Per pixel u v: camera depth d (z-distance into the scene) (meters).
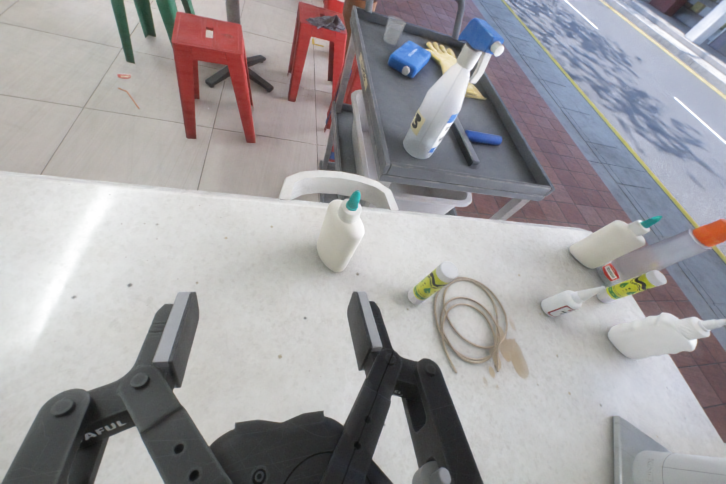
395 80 0.789
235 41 1.282
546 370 0.394
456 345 0.375
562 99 3.396
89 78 1.522
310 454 0.093
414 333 0.367
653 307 1.857
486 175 0.672
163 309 0.124
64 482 0.077
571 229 0.590
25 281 0.279
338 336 0.337
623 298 0.519
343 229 0.304
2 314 0.261
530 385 0.375
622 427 0.370
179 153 1.434
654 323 0.401
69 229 0.315
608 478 0.340
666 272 2.113
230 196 0.401
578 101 3.518
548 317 0.445
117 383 0.099
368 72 0.712
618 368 0.431
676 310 1.909
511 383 0.369
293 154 1.658
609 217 2.290
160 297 0.305
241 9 2.360
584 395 0.390
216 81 1.746
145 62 1.708
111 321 0.282
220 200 0.388
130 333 0.281
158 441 0.081
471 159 0.664
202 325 0.303
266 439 0.093
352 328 0.157
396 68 0.810
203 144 1.508
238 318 0.316
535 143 2.600
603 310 0.488
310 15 1.633
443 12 3.849
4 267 0.280
